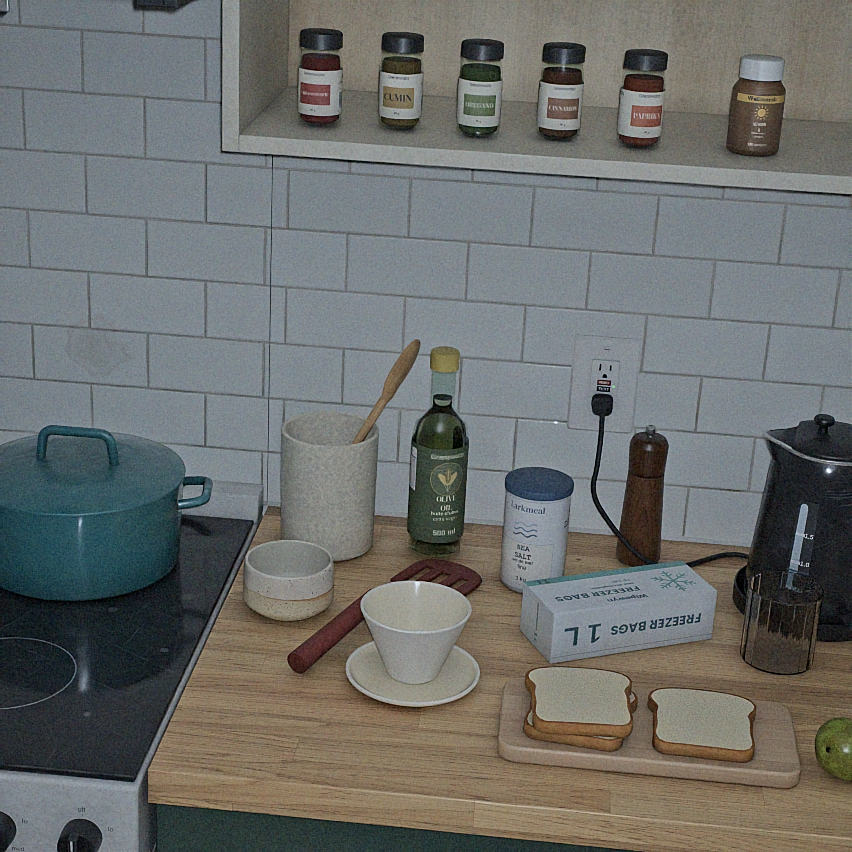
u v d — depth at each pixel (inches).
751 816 63.45
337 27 77.96
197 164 81.35
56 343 85.42
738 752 65.34
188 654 72.67
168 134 80.96
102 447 80.54
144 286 83.86
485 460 85.44
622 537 81.90
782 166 67.88
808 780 65.92
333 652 73.43
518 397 84.05
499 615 77.37
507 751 65.93
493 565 82.18
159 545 77.92
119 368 85.57
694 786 65.12
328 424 83.51
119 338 84.99
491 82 69.16
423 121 72.89
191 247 82.89
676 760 65.46
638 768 65.52
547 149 68.79
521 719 67.69
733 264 80.56
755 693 71.95
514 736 66.48
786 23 75.97
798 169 67.49
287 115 72.64
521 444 84.94
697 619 75.53
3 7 61.06
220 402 85.71
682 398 83.23
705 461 84.31
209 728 67.26
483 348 83.30
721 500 84.98
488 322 82.79
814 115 77.30
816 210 79.25
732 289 81.01
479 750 66.72
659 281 81.21
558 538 78.66
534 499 77.48
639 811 63.37
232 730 67.21
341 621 73.19
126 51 79.72
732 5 75.91
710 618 75.78
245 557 76.36
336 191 81.16
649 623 74.62
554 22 76.93
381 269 82.35
